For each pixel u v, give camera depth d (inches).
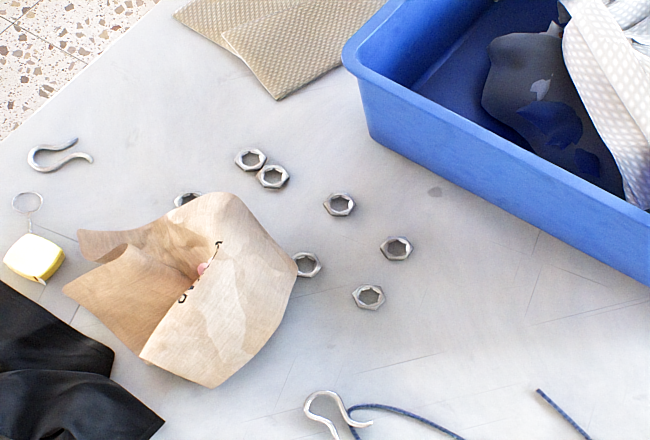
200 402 39.10
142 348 39.84
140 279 39.19
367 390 39.27
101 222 41.95
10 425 37.24
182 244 40.22
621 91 38.35
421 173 42.78
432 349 39.88
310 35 45.11
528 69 41.86
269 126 43.64
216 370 38.50
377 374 39.51
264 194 42.42
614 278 40.99
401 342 39.99
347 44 38.23
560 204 38.54
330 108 43.97
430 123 38.67
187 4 45.78
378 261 41.28
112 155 43.12
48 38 83.49
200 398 39.16
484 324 40.27
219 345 38.11
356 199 42.33
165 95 44.22
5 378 38.20
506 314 40.42
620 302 40.61
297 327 40.23
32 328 39.86
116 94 44.24
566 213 38.92
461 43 45.05
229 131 43.55
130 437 38.31
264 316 38.70
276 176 42.74
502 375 39.48
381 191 42.47
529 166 36.41
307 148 43.23
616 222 37.27
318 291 40.80
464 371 39.55
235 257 38.29
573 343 39.97
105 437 38.00
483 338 40.05
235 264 38.25
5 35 83.60
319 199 42.33
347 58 38.00
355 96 44.19
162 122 43.72
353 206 41.97
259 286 38.73
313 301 40.64
